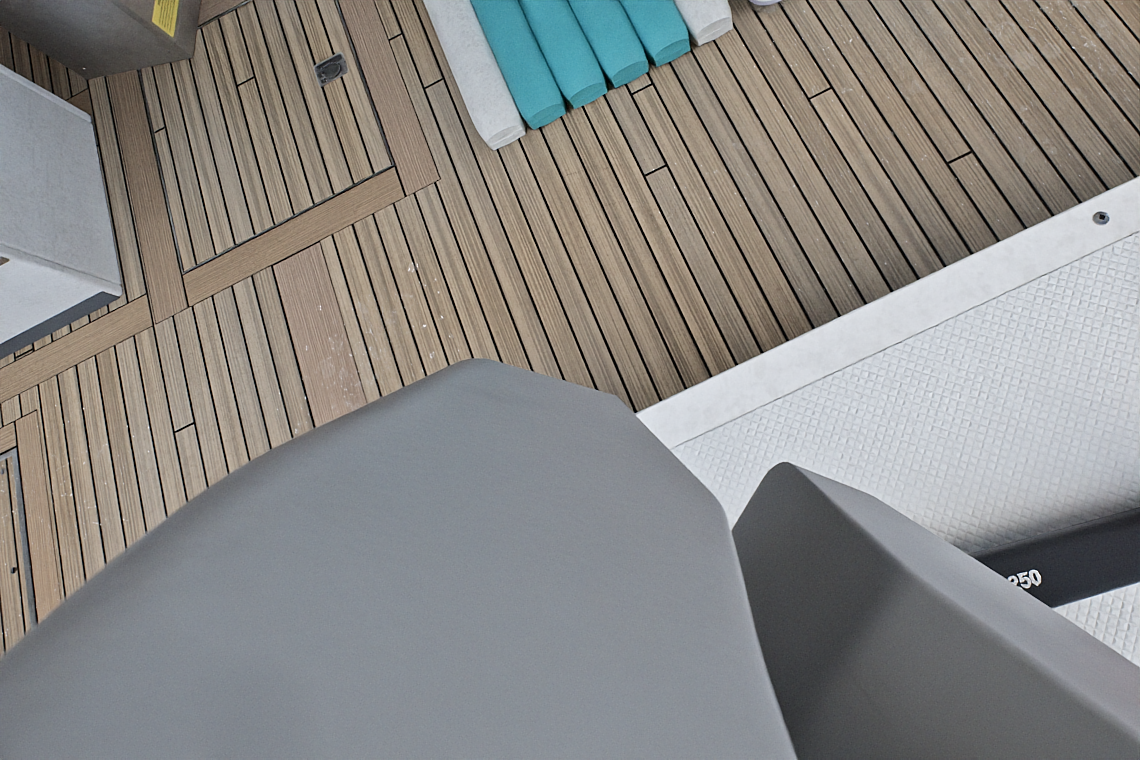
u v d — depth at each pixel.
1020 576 0.286
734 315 1.247
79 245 1.477
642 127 1.384
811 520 0.066
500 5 1.418
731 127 1.345
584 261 1.333
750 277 1.259
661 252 1.306
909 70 1.302
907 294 0.359
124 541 1.375
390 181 1.471
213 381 1.430
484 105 1.365
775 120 1.330
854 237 1.240
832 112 1.311
